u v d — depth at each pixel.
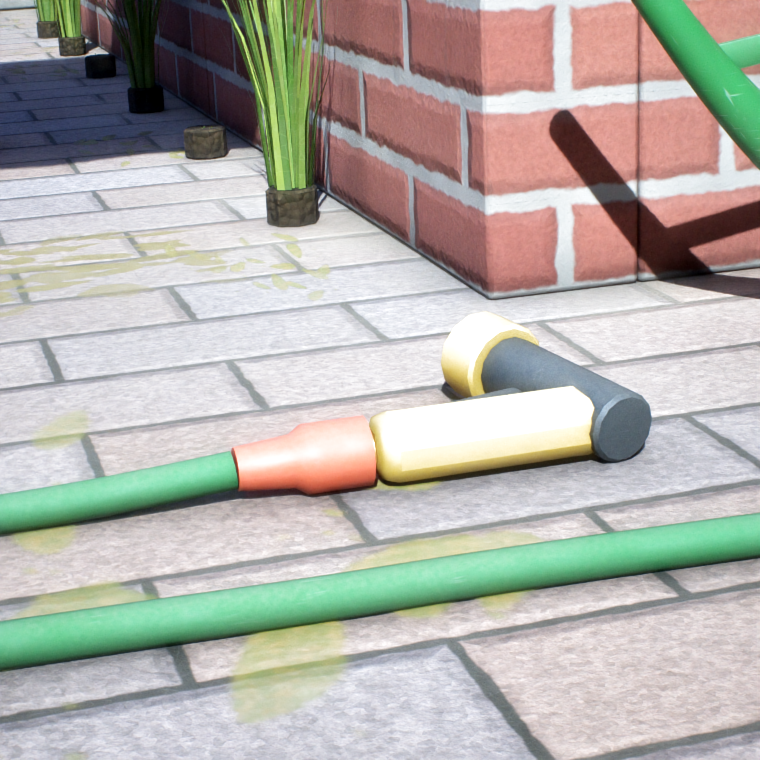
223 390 0.938
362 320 1.068
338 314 1.085
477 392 0.869
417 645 0.625
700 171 1.119
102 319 1.098
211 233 1.341
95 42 2.836
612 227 1.111
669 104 1.098
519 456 0.785
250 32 1.342
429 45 1.148
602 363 0.957
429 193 1.190
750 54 0.919
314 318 1.078
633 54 1.081
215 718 0.577
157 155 1.717
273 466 0.759
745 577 0.670
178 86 2.115
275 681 0.602
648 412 0.799
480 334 0.867
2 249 1.317
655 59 1.086
